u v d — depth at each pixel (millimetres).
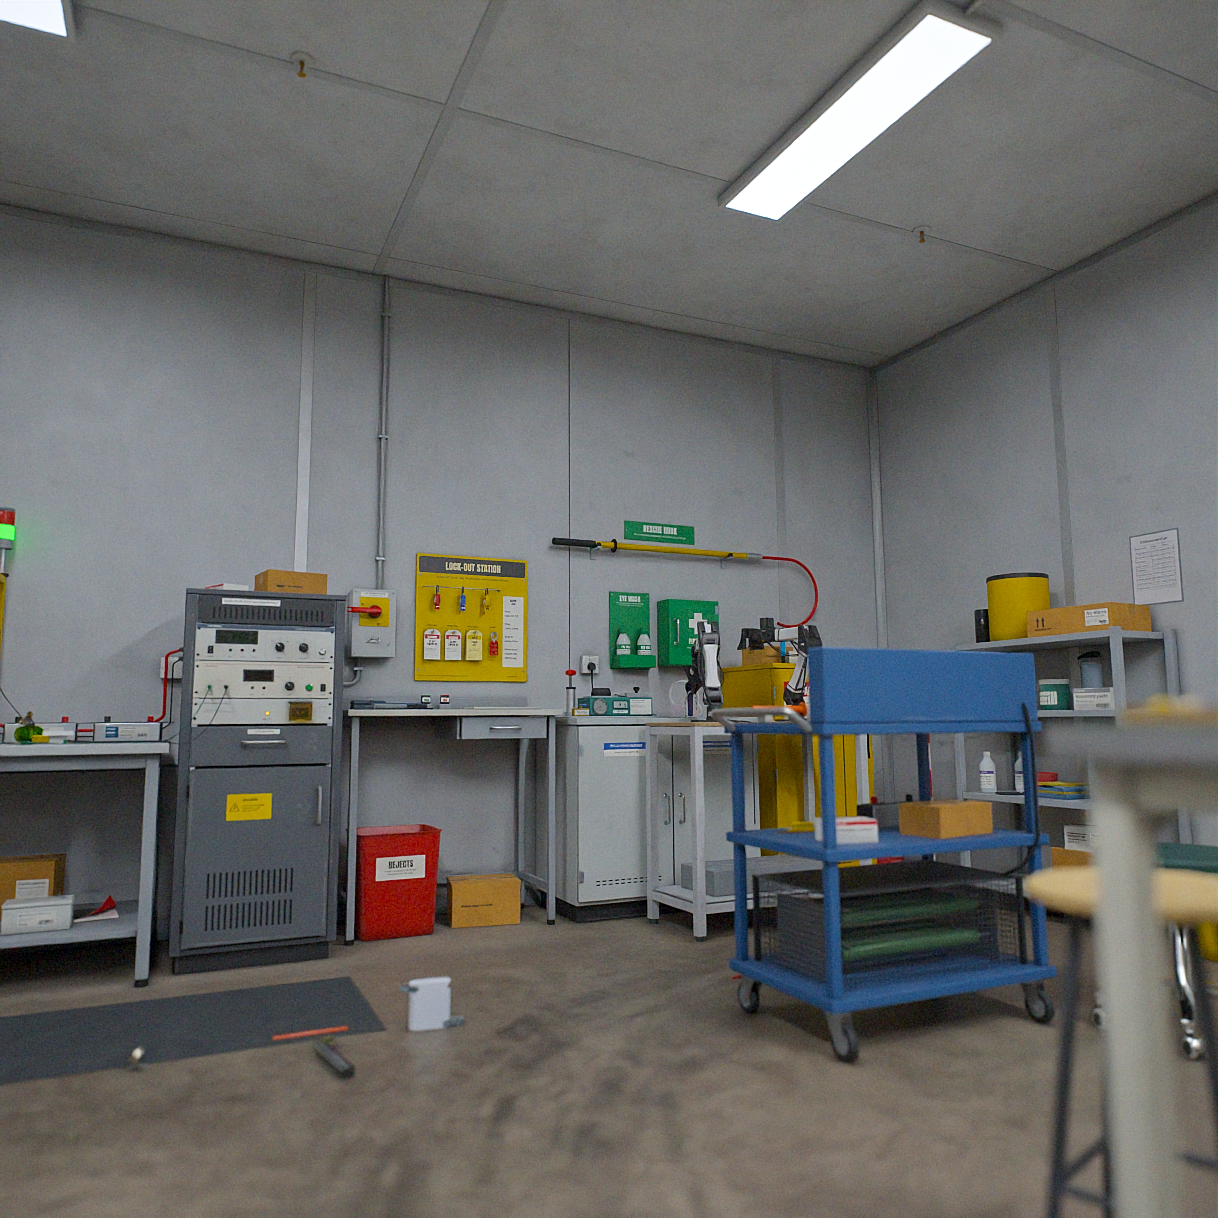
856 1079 2279
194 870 3284
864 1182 1772
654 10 2839
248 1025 2703
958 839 2642
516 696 4559
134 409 3993
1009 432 4764
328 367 4360
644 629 4820
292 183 3736
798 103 3273
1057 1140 1346
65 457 3863
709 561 5109
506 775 4493
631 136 3451
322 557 4250
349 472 4345
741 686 4849
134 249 4066
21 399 3821
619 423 4973
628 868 4118
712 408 5232
